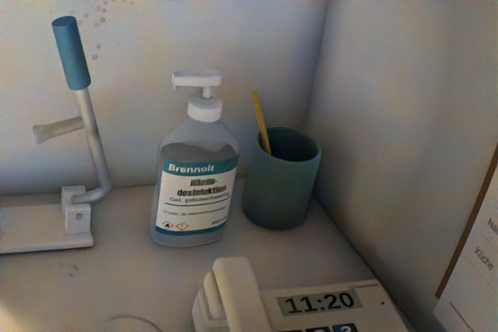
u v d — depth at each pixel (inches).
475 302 17.55
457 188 19.84
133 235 26.97
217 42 28.44
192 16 27.71
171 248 26.23
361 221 25.92
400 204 23.19
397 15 23.60
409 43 22.87
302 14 28.77
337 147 28.11
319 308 21.03
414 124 22.52
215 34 28.27
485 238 17.58
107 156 29.62
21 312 22.42
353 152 26.77
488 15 18.49
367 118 25.73
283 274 24.69
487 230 17.54
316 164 26.59
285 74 29.84
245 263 21.03
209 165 24.69
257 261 25.48
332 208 28.39
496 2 18.08
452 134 20.29
